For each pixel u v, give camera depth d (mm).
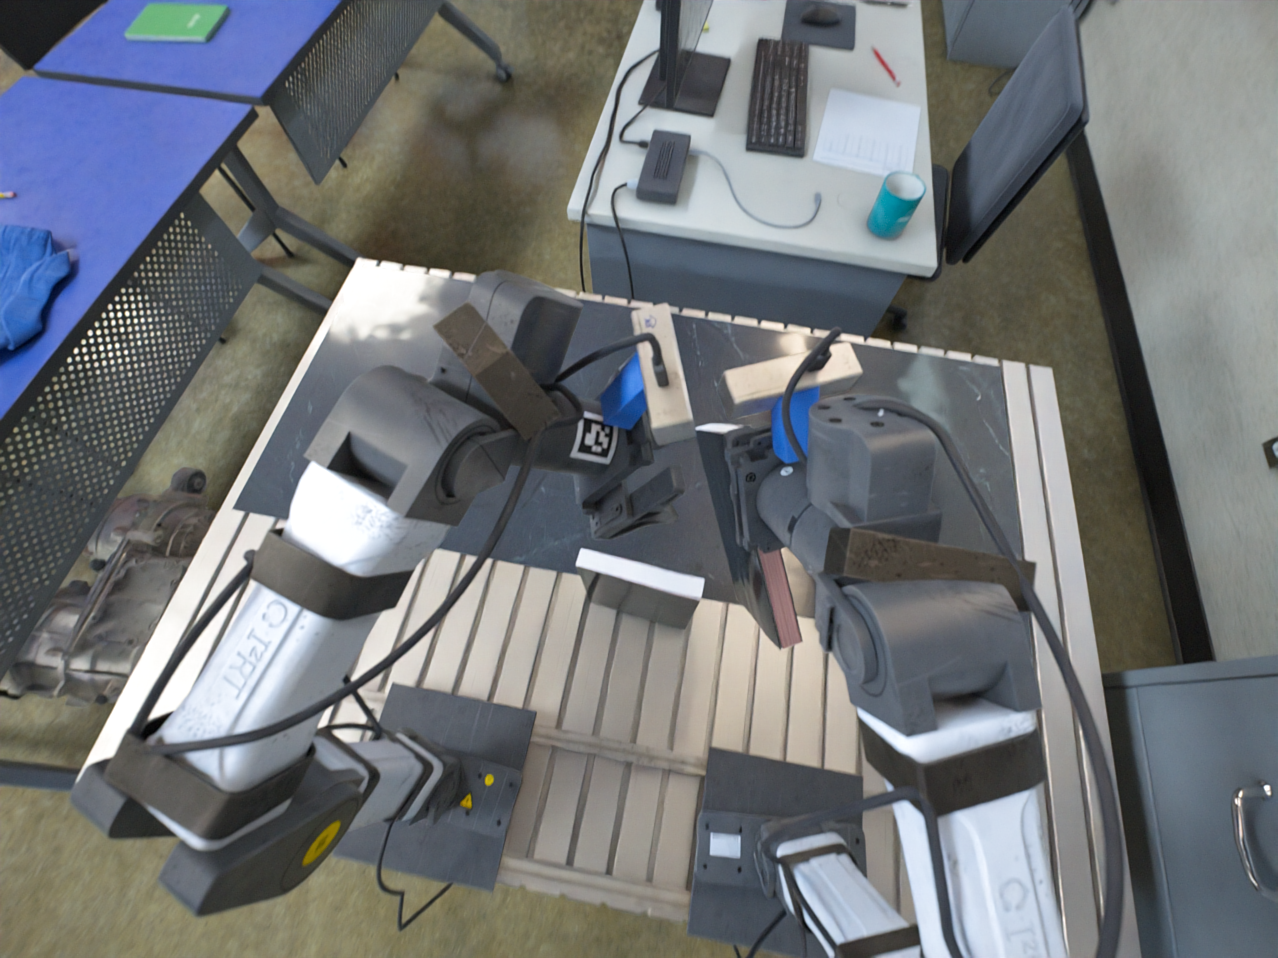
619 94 1273
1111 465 1725
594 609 786
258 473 861
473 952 1173
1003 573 257
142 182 1099
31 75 2456
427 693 708
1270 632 1262
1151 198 1866
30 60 1527
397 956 1166
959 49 2626
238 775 255
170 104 1208
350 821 351
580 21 2727
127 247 1022
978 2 2449
